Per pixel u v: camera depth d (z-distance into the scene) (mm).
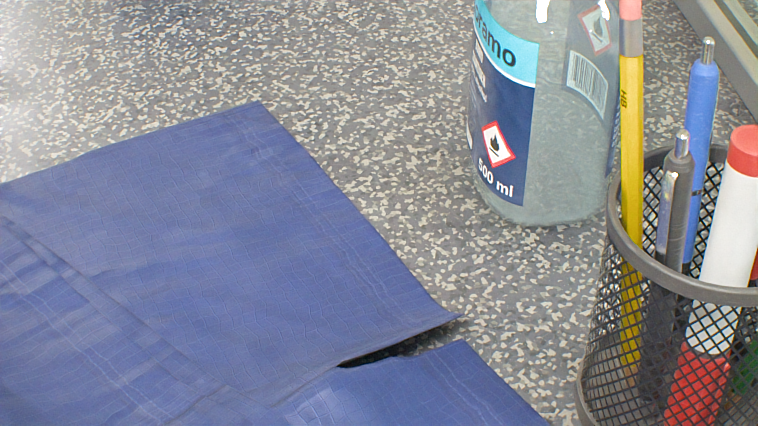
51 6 715
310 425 446
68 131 615
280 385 468
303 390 454
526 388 481
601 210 568
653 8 718
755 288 382
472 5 715
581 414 464
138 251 539
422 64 664
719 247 395
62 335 495
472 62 555
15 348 485
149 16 705
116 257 536
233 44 679
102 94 641
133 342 492
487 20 517
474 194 577
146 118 623
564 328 507
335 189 575
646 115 629
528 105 513
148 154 595
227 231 551
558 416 470
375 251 540
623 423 440
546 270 535
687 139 366
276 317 508
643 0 725
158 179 580
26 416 450
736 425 426
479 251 545
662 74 661
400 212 566
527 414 468
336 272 530
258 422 446
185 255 538
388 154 600
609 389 477
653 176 448
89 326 499
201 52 673
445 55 672
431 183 583
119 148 599
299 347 495
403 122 621
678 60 672
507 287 527
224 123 616
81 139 609
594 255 543
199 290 520
